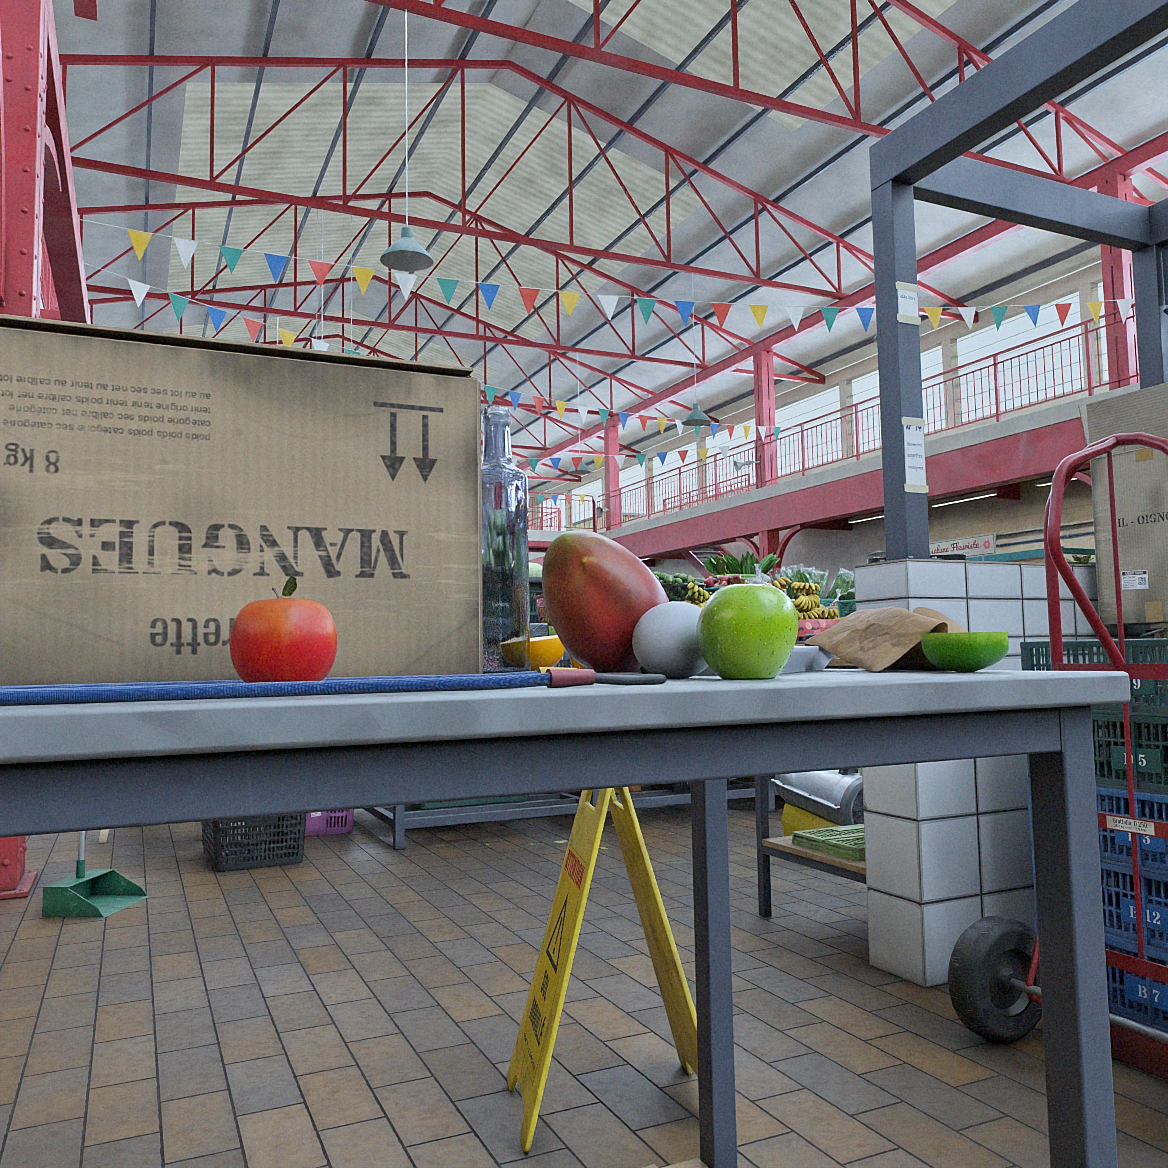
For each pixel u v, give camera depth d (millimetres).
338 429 719
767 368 20100
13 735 439
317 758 515
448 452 753
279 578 693
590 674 607
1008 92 2242
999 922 2030
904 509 2522
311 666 551
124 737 458
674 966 1699
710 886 1209
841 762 659
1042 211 2845
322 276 10086
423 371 765
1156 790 2066
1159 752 2057
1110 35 2008
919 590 2439
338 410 720
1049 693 718
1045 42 2152
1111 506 1943
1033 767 773
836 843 2758
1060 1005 747
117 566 649
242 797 498
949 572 2487
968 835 2444
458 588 748
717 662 711
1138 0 1953
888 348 2586
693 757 611
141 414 663
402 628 727
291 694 535
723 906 1215
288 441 703
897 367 2554
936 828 2402
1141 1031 1750
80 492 643
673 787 4924
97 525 646
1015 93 2224
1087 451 1914
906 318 2570
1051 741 745
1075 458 1896
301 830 3923
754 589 703
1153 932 2174
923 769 2400
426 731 519
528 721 544
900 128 2559
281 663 541
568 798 4732
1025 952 2038
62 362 645
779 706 616
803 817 3975
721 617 701
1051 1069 754
